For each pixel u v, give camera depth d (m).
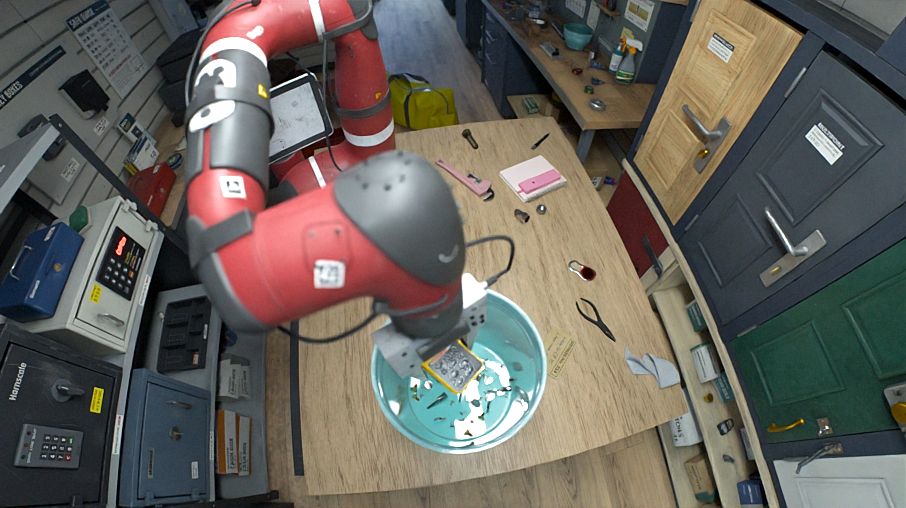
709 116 0.767
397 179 0.201
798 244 0.559
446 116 2.298
